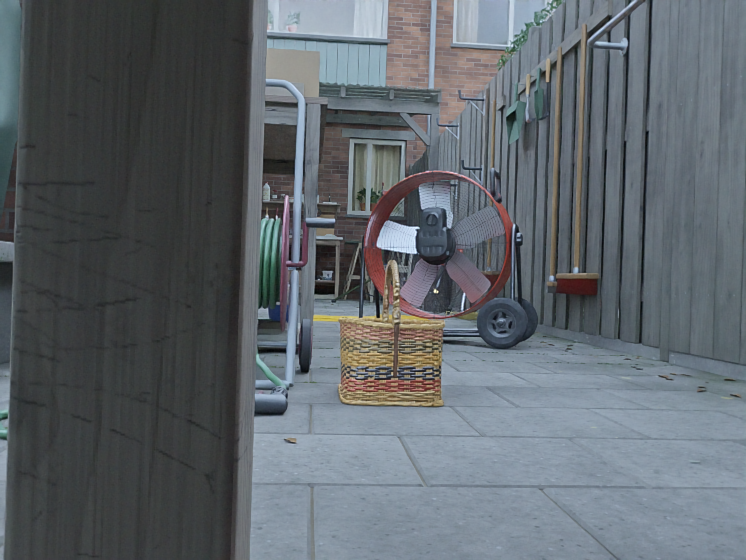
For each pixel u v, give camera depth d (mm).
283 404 1370
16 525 165
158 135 168
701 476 1025
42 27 165
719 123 2332
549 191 3976
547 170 4067
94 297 166
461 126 6380
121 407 167
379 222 3357
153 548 167
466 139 6177
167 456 168
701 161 2432
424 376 1518
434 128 7509
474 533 758
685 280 2510
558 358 2638
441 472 998
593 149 3372
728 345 2241
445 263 3139
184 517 168
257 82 188
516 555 700
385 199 3254
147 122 167
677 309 2558
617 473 1024
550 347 3105
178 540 168
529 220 4322
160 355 168
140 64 167
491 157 5006
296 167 1986
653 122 2785
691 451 1182
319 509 820
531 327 3234
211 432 169
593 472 1025
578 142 3436
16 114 1885
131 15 167
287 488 898
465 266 3186
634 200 2927
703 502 898
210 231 169
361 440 1182
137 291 167
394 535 744
